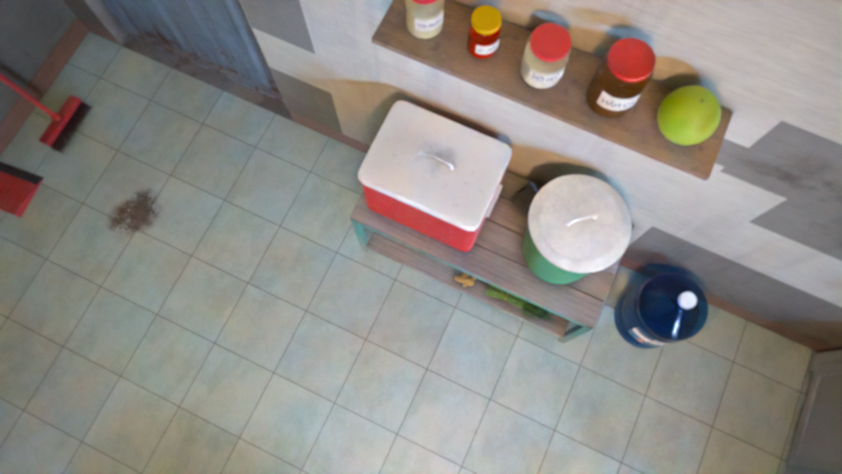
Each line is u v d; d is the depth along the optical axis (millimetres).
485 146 2075
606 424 2617
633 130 1488
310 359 2700
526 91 1519
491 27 1429
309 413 2637
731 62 1368
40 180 2937
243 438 2610
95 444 2607
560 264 1940
